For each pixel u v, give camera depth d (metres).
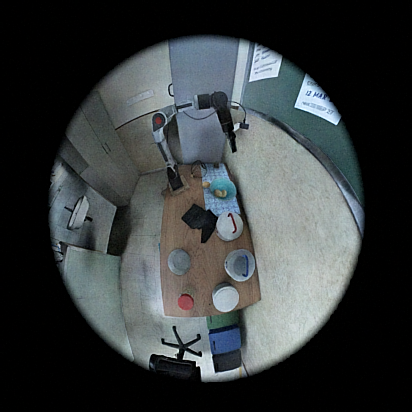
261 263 0.336
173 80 0.215
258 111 0.202
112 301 0.400
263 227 0.339
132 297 0.645
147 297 0.702
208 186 0.567
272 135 0.202
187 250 0.408
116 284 0.595
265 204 0.319
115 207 1.266
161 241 0.420
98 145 0.478
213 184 0.536
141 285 0.769
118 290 0.606
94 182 0.641
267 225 0.311
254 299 0.282
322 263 0.071
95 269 0.377
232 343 0.256
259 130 0.255
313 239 0.110
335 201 0.056
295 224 0.174
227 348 0.229
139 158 1.373
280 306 0.154
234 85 0.262
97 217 0.789
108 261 0.609
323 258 0.072
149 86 0.417
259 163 0.318
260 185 0.340
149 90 0.459
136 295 0.678
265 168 0.287
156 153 1.411
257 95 0.163
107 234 0.977
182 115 0.444
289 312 0.106
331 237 0.062
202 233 0.451
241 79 0.188
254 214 0.411
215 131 0.592
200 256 0.397
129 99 0.434
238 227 0.341
